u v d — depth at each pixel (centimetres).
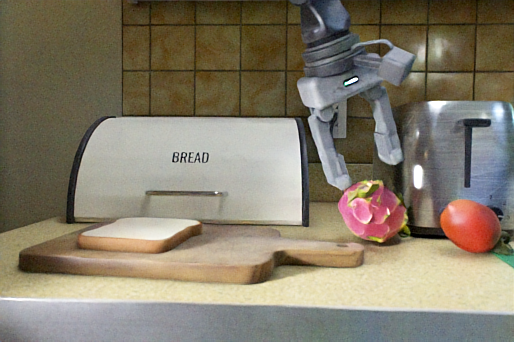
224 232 45.0
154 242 35.2
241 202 58.1
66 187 92.1
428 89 87.3
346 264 37.4
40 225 56.5
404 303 28.8
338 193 87.0
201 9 88.8
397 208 45.3
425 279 34.4
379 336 27.6
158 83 90.1
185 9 88.9
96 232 38.3
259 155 60.8
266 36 88.4
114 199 58.2
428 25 86.8
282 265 38.0
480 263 39.7
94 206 58.2
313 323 27.8
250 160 60.2
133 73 90.2
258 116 89.5
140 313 28.3
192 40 89.2
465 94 87.0
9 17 90.8
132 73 90.2
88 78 90.7
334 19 37.8
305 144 61.7
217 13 88.7
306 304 28.4
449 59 86.8
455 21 86.3
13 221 93.1
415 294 30.7
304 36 39.3
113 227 40.9
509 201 49.4
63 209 92.4
